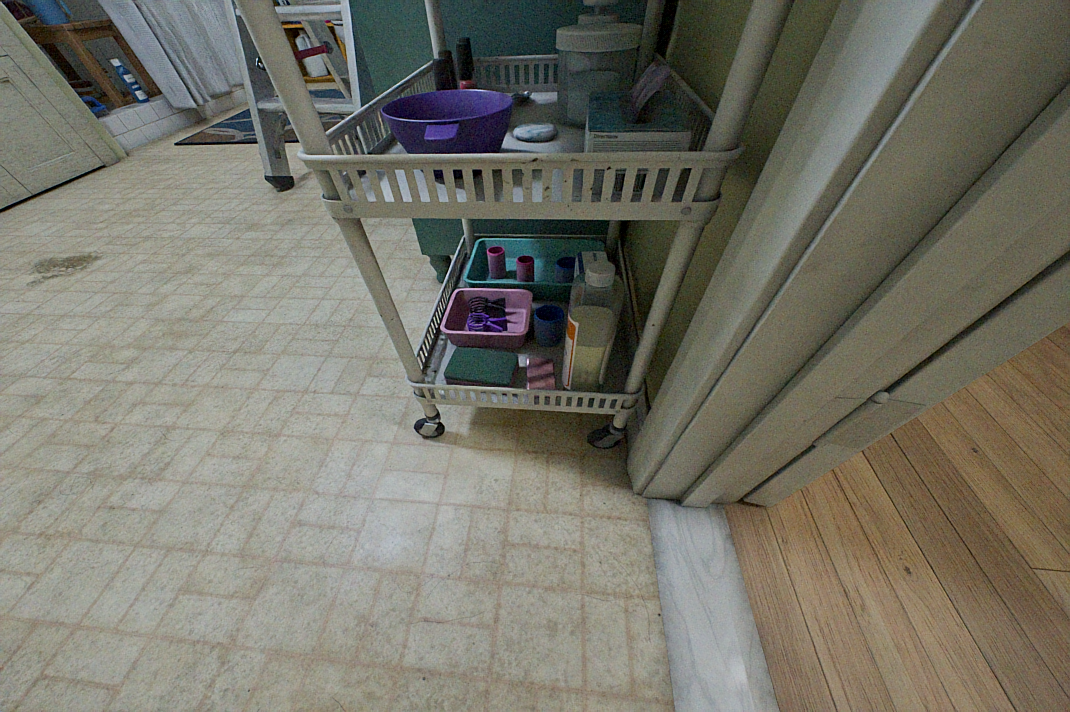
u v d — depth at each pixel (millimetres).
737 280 273
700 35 421
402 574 502
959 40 142
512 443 634
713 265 351
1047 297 226
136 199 1437
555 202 284
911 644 431
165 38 1867
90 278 1054
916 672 414
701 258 381
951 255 200
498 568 503
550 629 454
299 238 1167
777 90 261
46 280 1056
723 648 432
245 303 942
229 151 1803
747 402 342
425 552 520
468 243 780
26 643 466
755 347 284
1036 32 139
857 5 169
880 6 159
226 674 437
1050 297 226
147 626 473
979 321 253
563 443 630
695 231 296
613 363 578
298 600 486
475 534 534
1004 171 168
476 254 739
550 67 550
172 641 461
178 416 702
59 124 1546
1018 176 167
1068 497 536
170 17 2012
